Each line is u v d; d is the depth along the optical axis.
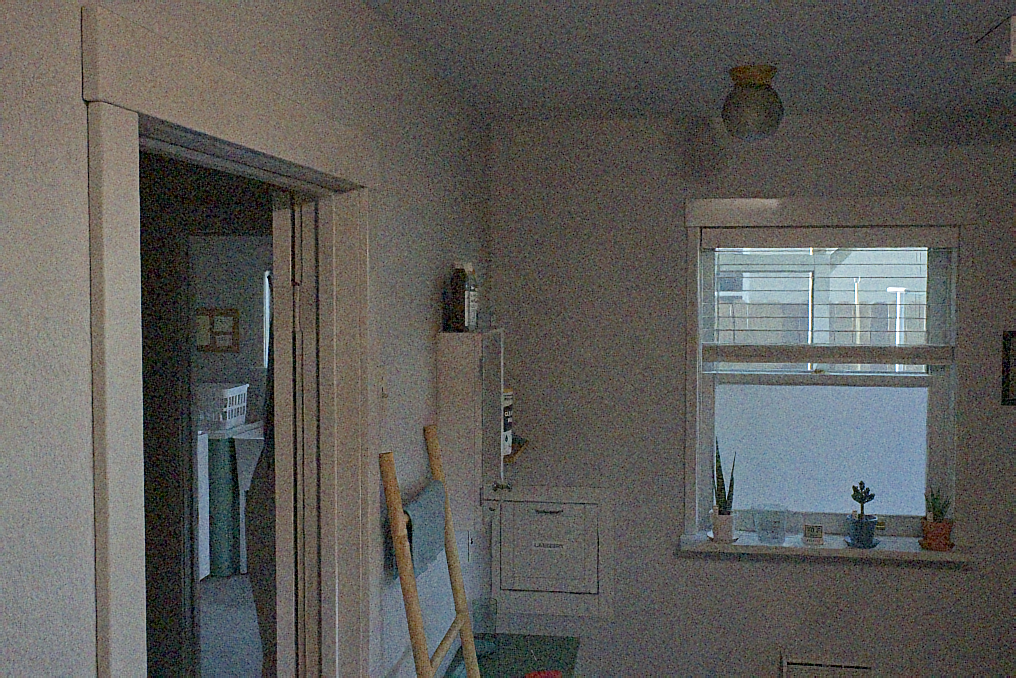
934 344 3.325
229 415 6.481
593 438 3.481
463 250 3.015
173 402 3.694
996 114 3.237
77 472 1.024
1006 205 3.245
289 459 2.007
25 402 0.939
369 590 2.004
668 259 3.416
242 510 6.408
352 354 1.981
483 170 3.343
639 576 3.478
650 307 3.432
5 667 0.913
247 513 2.634
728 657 3.444
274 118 1.484
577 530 3.492
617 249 3.440
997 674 3.313
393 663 2.253
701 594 3.449
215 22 1.332
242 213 3.618
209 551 6.396
